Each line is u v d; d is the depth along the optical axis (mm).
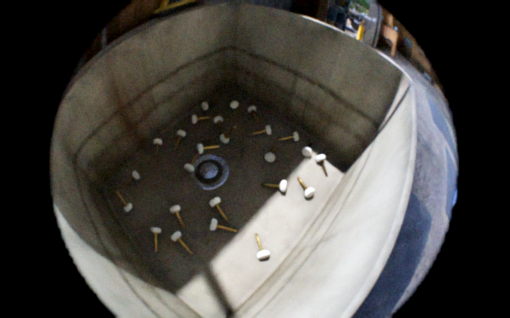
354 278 92
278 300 178
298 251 314
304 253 266
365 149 392
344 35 289
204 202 421
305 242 322
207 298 311
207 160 476
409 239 887
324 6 707
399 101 268
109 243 235
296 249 344
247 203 427
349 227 176
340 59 337
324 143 519
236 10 395
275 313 147
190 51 422
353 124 420
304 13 769
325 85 408
